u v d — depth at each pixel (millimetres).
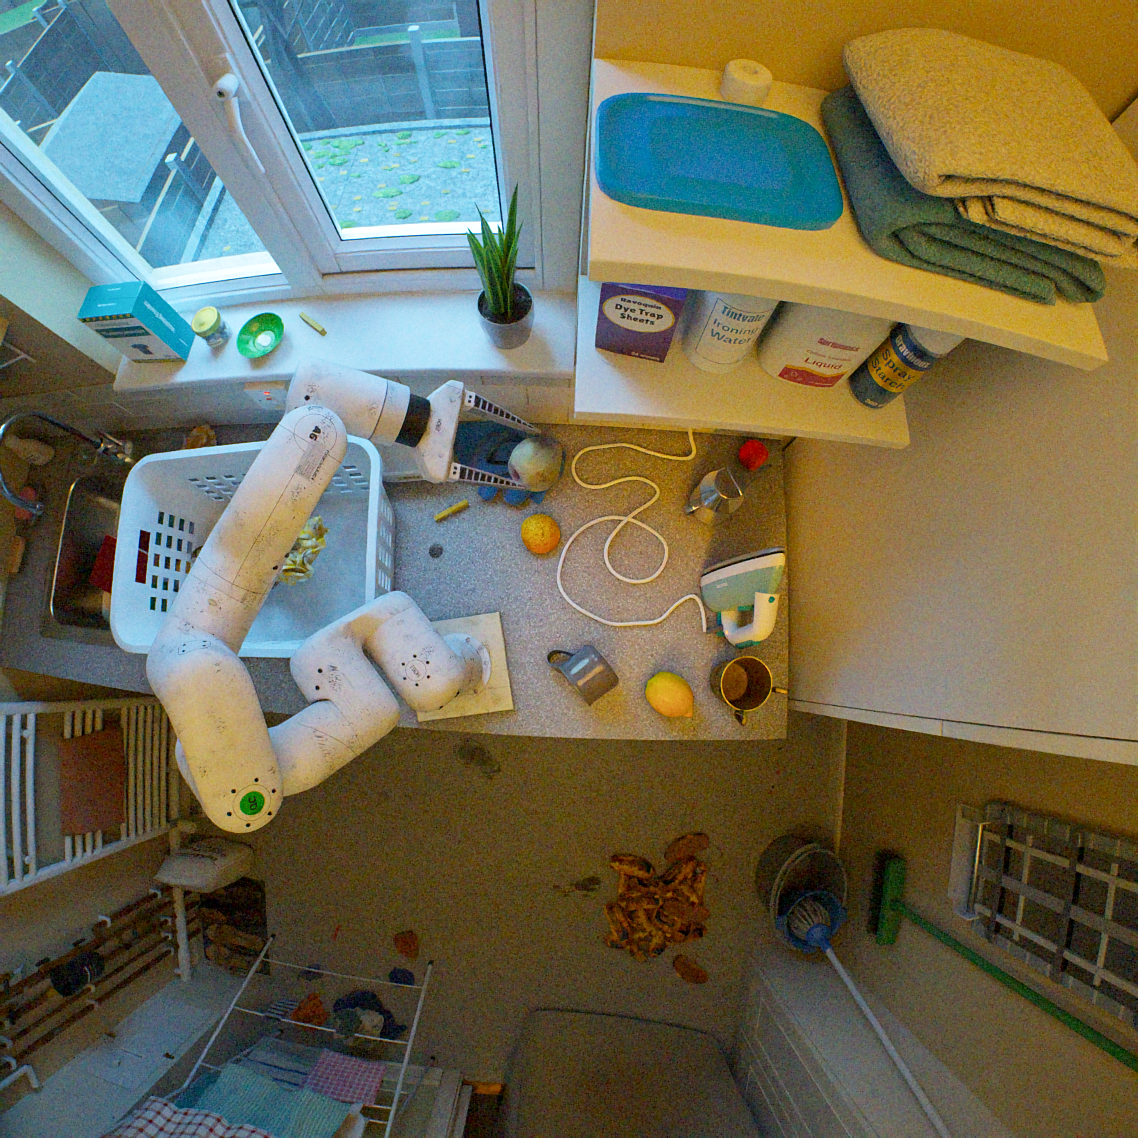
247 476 462
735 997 1682
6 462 997
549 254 769
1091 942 625
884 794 1476
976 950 940
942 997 1001
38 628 1004
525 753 1844
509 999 1681
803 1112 1018
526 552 1046
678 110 319
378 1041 1529
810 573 988
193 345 850
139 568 1113
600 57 342
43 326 651
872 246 301
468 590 1032
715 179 306
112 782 1279
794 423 606
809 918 1453
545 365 840
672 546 1050
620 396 608
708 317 523
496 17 402
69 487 1062
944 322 312
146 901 1415
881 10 261
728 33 308
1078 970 631
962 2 235
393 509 1058
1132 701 310
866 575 782
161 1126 733
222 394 944
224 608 473
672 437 1088
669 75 338
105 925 1204
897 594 694
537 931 1732
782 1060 1208
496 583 1035
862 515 799
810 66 323
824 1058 1035
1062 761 828
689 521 1059
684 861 1723
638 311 528
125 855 1397
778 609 1031
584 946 1723
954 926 1038
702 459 1081
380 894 1747
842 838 1683
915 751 1353
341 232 779
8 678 1019
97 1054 1018
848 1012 1220
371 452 831
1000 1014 805
